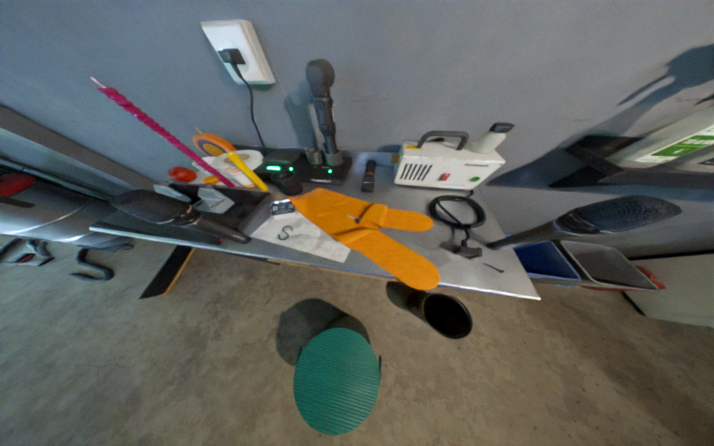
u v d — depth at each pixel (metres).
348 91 0.340
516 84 0.287
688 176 0.276
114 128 0.567
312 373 0.491
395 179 0.398
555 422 0.593
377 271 0.257
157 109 0.461
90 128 0.587
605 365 0.699
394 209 0.357
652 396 0.634
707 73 0.242
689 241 0.669
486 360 0.717
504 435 0.575
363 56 0.284
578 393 0.643
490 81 0.289
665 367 0.691
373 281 0.977
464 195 0.391
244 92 0.376
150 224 0.324
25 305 0.914
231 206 0.360
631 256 0.899
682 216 0.537
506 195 0.576
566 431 0.579
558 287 0.933
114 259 1.118
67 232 0.909
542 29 0.227
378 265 0.264
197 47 0.309
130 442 0.579
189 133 0.532
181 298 0.927
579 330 0.788
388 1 0.225
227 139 0.530
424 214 0.347
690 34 0.213
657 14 0.203
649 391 0.643
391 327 0.810
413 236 0.305
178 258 1.037
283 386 0.671
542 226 0.200
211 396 0.654
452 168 0.335
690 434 0.570
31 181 0.795
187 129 0.516
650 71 0.248
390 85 0.318
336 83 0.330
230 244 0.299
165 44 0.313
